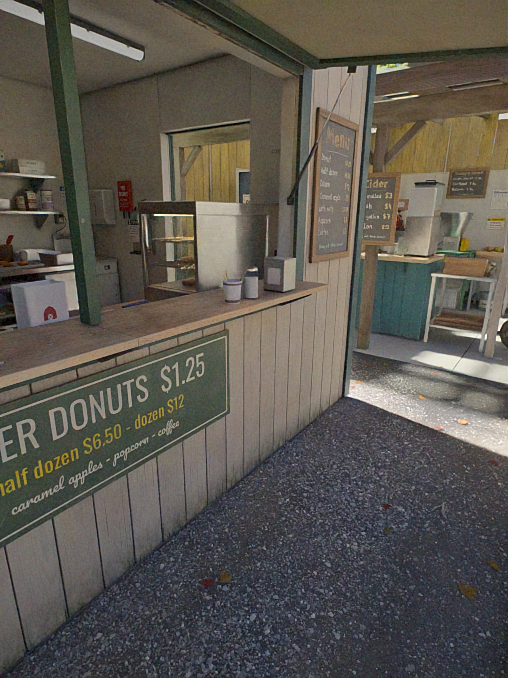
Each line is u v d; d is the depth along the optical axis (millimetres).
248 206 2069
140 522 1601
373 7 1213
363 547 1745
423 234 4365
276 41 1548
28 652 1306
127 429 1442
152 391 1507
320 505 1986
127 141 3854
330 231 2442
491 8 1134
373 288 4127
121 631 1382
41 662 1279
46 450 1205
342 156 2392
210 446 1883
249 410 2099
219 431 1919
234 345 1892
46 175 4010
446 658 1312
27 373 911
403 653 1325
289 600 1501
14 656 1259
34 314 1296
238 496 2048
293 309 2279
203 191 5781
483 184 6153
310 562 1666
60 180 4129
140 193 3914
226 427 1960
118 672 1259
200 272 1872
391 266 4575
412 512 1952
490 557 1703
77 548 1378
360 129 2554
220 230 1941
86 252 1188
